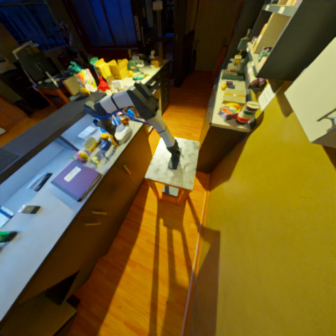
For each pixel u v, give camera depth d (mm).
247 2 985
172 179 607
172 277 990
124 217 1215
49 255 474
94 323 862
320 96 286
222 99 1017
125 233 1209
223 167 1103
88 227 678
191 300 848
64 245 542
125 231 1220
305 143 375
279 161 461
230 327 440
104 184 706
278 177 443
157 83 1707
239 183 721
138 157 1084
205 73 3690
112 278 1009
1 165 480
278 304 309
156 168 654
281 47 426
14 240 501
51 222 537
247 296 413
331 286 226
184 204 1345
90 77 1165
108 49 3570
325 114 243
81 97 834
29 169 676
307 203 318
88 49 3788
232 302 473
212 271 712
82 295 956
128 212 1332
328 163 296
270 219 421
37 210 571
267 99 682
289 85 530
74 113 704
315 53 406
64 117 684
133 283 983
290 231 340
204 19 2739
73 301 905
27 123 2640
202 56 3364
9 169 482
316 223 284
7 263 453
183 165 654
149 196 1428
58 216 551
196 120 2270
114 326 848
